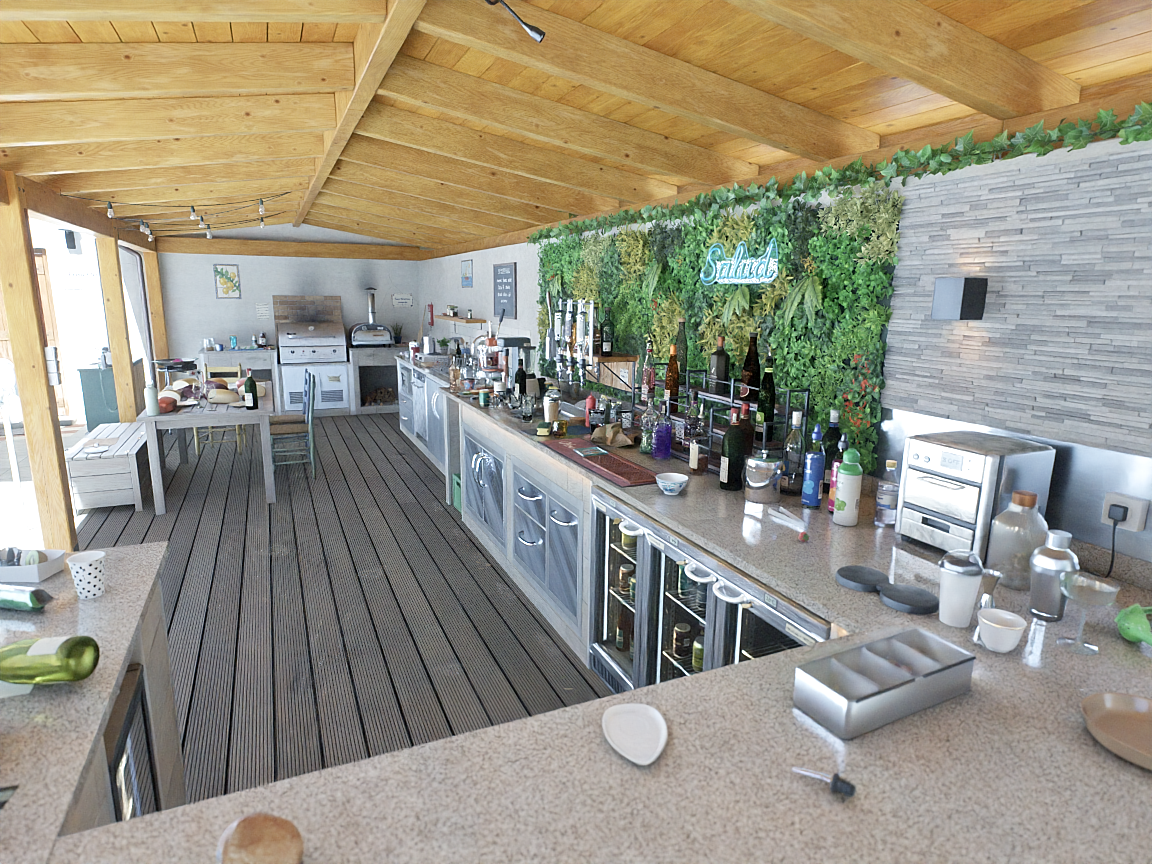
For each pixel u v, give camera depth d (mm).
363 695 2839
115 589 1677
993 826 961
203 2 1869
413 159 4441
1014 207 1980
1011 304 2009
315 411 8982
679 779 1046
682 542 2236
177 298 8667
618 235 4087
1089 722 1144
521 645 3275
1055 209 1881
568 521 3135
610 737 1133
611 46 2365
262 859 823
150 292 8350
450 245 8608
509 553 4011
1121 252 1744
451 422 5245
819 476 2345
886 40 1853
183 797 2082
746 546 2018
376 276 9605
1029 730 1176
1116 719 1199
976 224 2088
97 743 1142
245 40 2583
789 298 2751
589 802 997
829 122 2807
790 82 2534
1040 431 1960
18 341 3778
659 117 3135
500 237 6811
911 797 1015
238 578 3967
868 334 2493
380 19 2091
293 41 2659
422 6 1963
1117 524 1768
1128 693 1290
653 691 1277
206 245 8495
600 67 2364
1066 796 1021
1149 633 1447
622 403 4312
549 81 2893
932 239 2230
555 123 3152
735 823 961
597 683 2951
